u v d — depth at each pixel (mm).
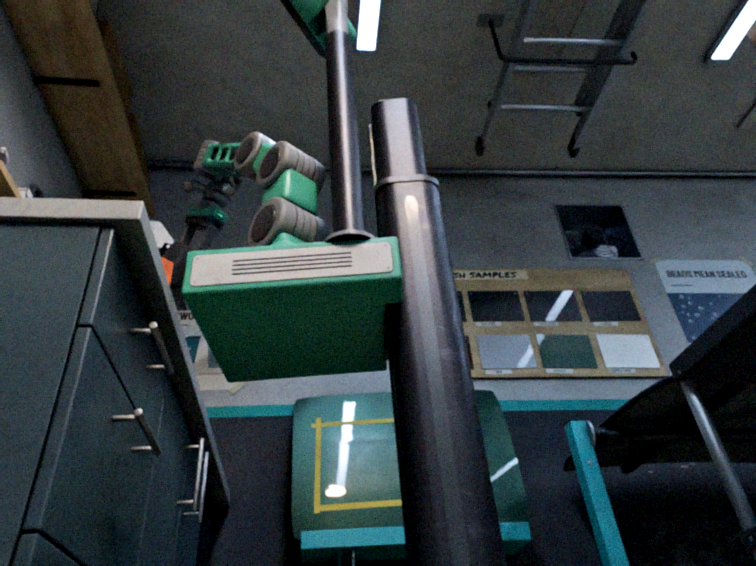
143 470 1111
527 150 3117
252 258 908
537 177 3261
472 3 2459
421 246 1001
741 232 3159
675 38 2665
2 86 1945
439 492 776
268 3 2402
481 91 2801
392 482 2090
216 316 930
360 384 2465
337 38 1221
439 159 3123
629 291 2855
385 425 2244
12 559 671
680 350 2712
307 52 2580
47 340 809
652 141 3133
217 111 2794
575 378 2579
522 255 2940
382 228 1049
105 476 899
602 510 1761
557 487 2304
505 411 2459
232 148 1463
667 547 2225
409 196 1065
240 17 2441
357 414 2275
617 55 2476
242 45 2537
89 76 2172
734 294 2920
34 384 774
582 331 2704
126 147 2433
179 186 2982
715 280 2958
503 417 2322
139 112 2776
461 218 3041
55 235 906
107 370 898
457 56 2645
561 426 2447
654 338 2735
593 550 2190
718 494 2356
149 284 1061
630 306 2805
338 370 1102
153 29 2463
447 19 2505
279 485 2207
